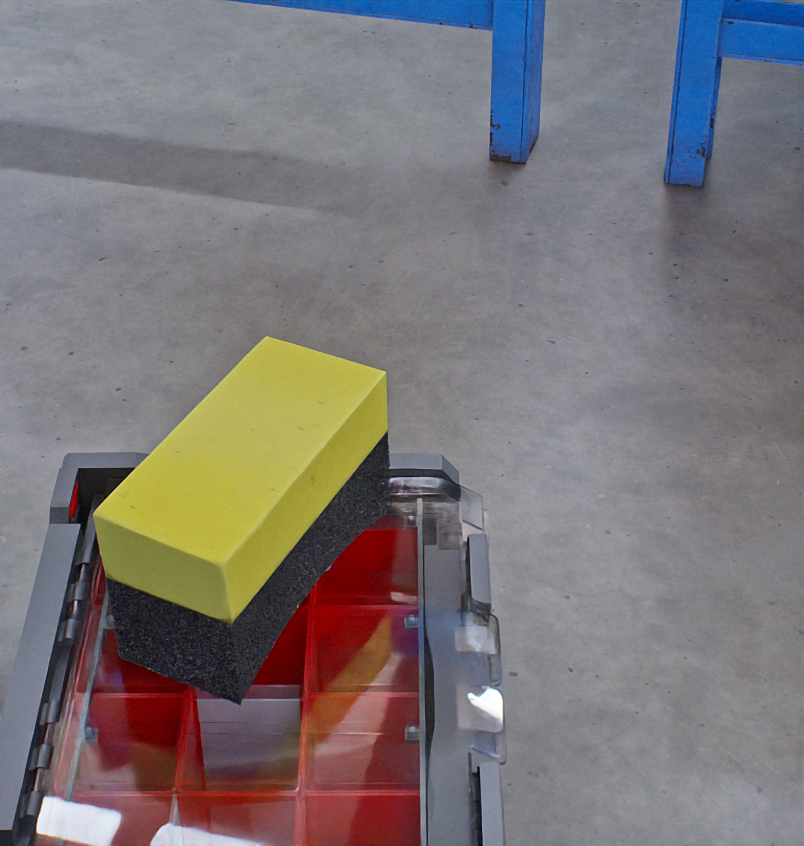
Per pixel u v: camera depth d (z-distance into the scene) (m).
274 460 1.183
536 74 2.066
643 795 1.317
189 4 2.464
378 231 1.971
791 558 1.529
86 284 1.885
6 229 1.977
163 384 1.738
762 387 1.731
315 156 2.110
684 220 1.988
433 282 1.886
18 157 2.111
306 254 1.932
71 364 1.766
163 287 1.880
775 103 2.217
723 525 1.565
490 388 1.731
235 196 2.034
